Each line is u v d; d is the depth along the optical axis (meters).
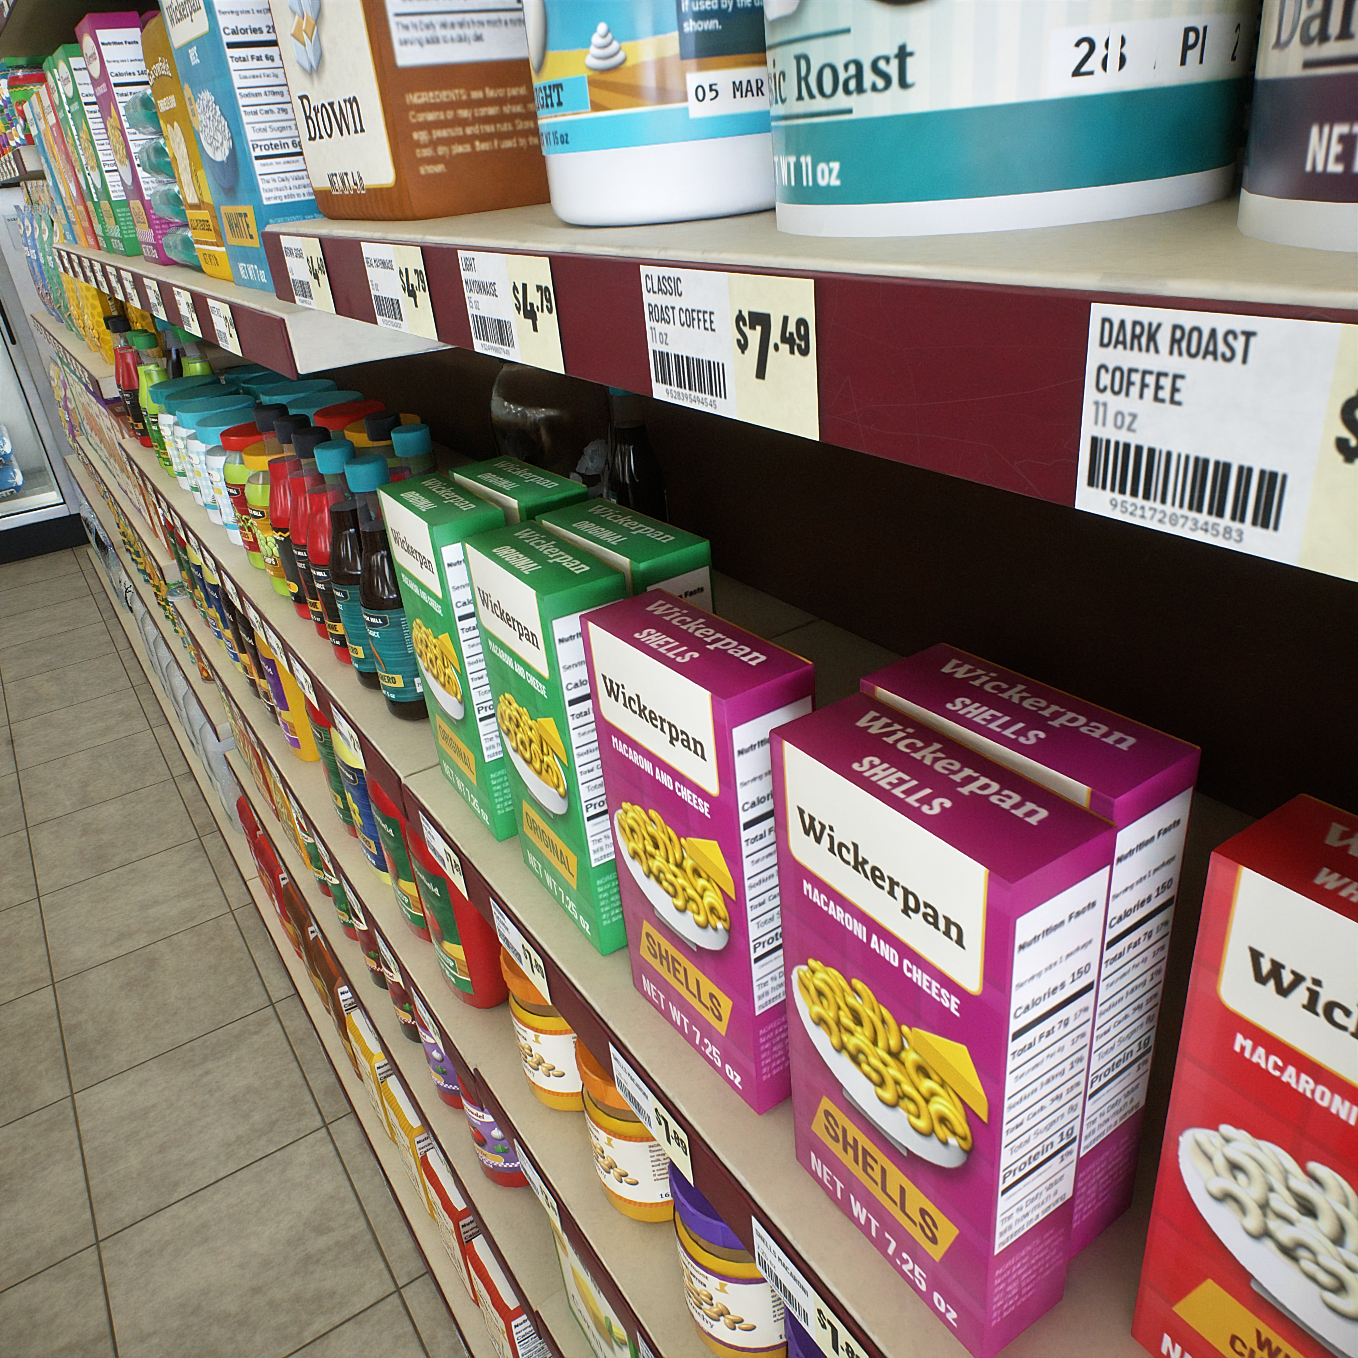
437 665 0.572
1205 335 0.133
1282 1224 0.257
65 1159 1.595
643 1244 0.624
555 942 0.504
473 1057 0.792
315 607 0.828
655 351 0.242
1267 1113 0.250
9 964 2.013
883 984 0.295
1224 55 0.200
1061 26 0.188
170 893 2.165
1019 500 0.601
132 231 1.043
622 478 0.840
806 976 0.332
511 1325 1.019
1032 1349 0.321
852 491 0.721
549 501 0.523
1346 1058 0.227
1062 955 0.257
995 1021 0.256
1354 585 0.460
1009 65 0.191
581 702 0.435
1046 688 0.310
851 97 0.207
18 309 3.953
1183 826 0.284
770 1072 0.399
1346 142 0.141
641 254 0.242
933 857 0.256
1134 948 0.292
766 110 0.279
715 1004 0.403
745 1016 0.384
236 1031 1.800
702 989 0.409
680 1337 0.574
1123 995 0.298
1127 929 0.286
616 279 0.249
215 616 1.477
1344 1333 0.252
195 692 1.943
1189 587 0.528
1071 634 0.601
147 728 2.828
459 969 0.815
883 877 0.277
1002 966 0.247
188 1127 1.627
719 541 0.885
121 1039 1.808
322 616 0.829
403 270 0.359
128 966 1.975
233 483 0.967
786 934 0.335
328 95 0.435
